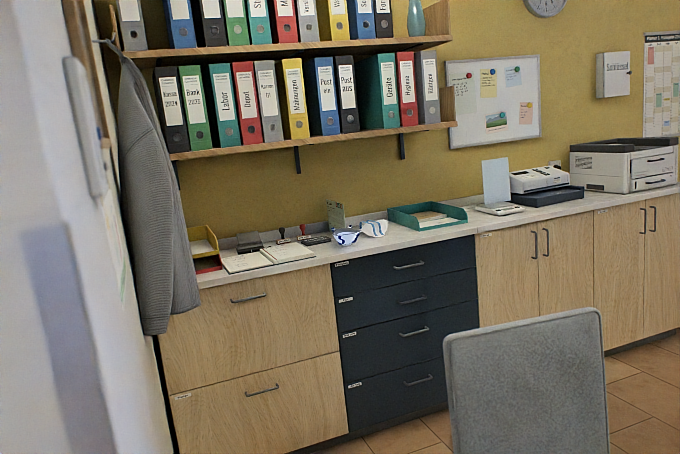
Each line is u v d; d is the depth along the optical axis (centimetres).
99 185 80.3
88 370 56.4
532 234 245.3
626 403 241.1
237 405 206.1
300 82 210.3
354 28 218.5
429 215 258.9
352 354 220.9
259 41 202.5
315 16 209.3
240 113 203.8
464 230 228.7
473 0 266.0
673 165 274.9
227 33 198.2
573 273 258.2
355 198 259.9
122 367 83.2
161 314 146.9
